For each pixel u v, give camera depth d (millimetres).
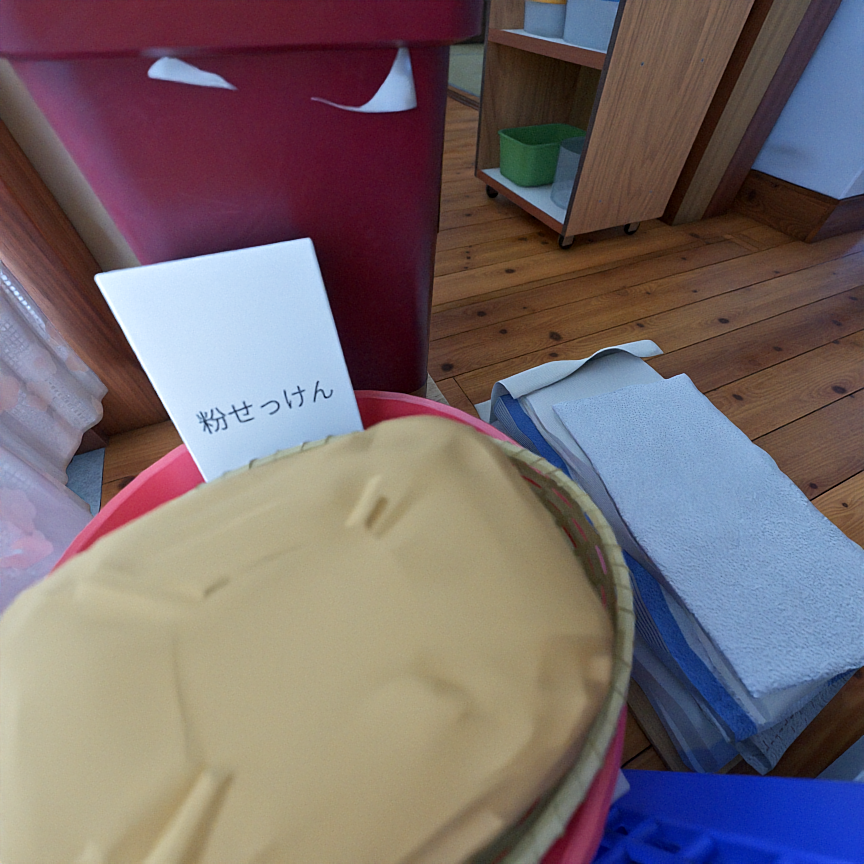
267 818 96
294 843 96
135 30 161
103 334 487
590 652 130
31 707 106
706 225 1113
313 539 132
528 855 144
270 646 116
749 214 1149
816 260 991
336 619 120
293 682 111
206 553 126
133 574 123
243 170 222
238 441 257
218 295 221
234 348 235
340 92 215
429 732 106
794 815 149
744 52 841
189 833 93
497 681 114
